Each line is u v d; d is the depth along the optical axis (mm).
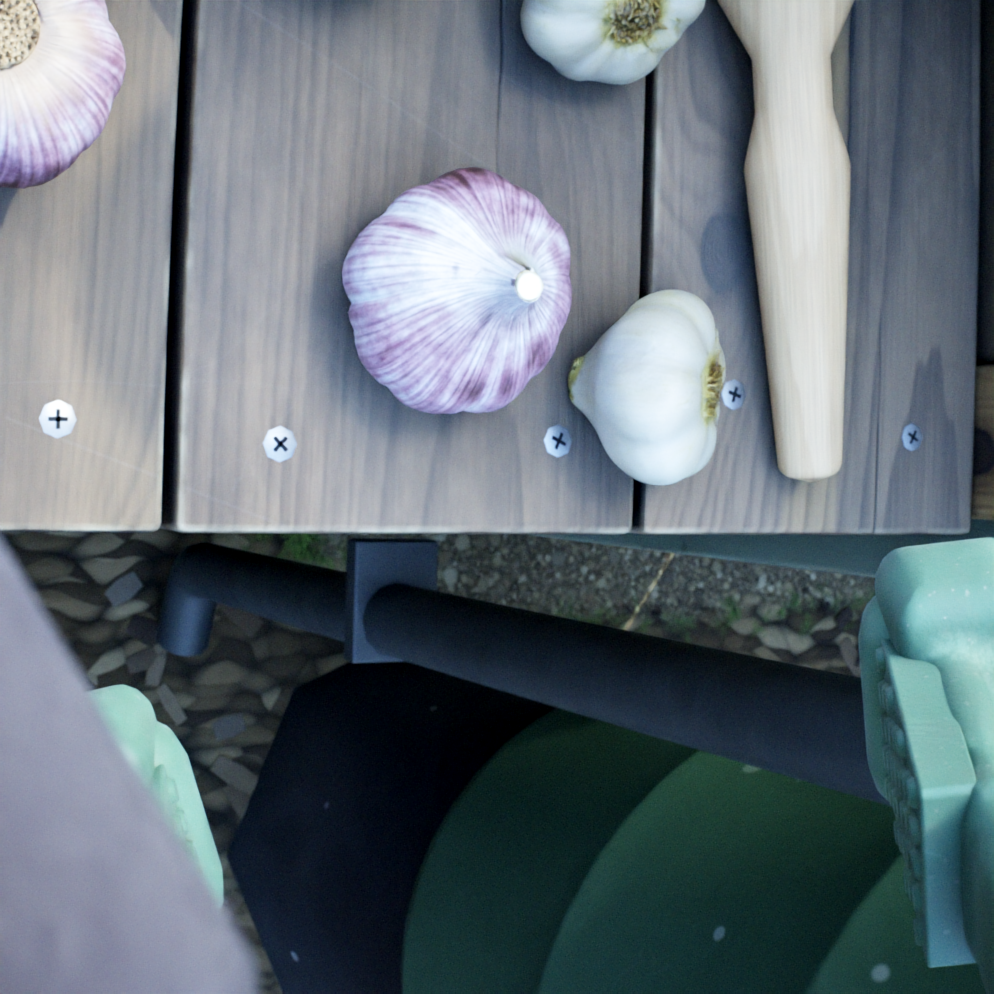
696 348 385
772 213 420
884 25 464
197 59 359
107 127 349
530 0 379
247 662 1269
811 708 538
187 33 364
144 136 353
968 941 144
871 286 464
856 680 541
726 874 777
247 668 1269
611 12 377
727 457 439
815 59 413
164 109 355
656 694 617
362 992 1139
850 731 518
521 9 386
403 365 358
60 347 346
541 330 364
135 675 1223
